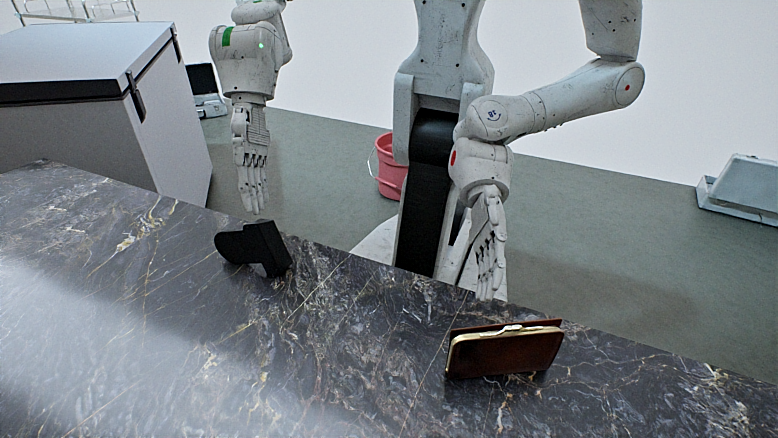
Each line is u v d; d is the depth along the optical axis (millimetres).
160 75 1558
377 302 603
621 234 1958
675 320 1506
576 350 539
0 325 551
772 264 1794
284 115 3202
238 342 537
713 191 2055
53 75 1114
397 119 866
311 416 455
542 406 472
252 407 462
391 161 2015
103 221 759
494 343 460
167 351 523
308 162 2524
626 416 464
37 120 1112
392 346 538
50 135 1143
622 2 636
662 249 1866
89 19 2728
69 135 1157
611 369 516
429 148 876
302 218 2008
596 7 653
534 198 2222
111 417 449
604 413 466
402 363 516
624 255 1822
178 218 773
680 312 1540
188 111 1951
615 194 2280
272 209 2069
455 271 1071
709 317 1523
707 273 1733
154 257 677
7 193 834
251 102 607
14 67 1170
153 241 712
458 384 493
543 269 1730
